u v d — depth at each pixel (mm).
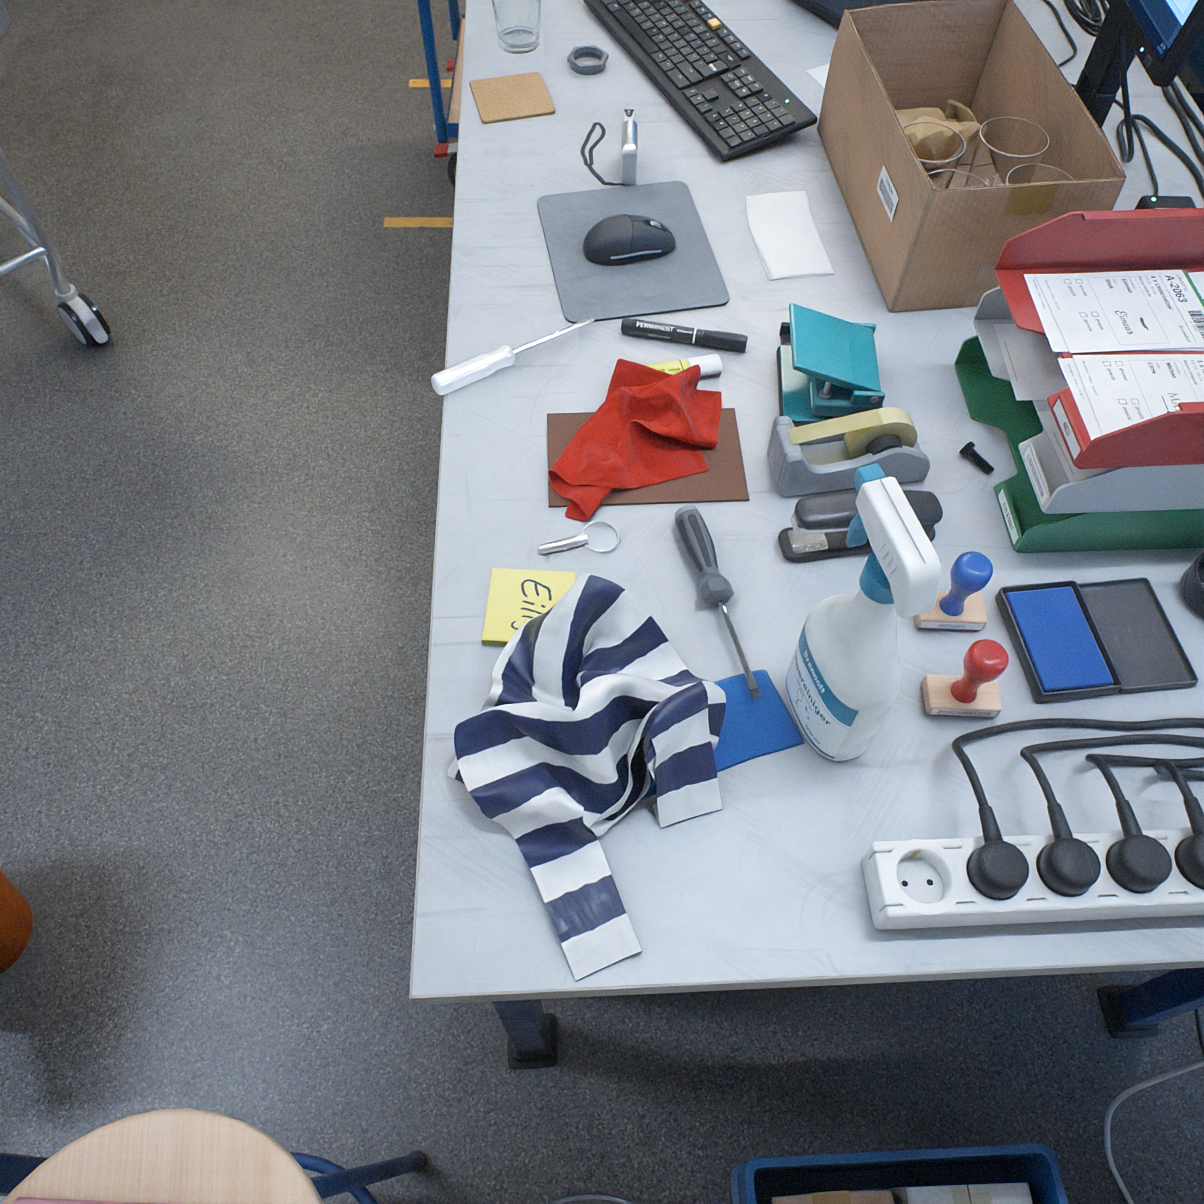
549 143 1265
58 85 2831
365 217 2513
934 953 723
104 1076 1437
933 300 1086
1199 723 819
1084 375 861
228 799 1668
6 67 2880
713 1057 1456
